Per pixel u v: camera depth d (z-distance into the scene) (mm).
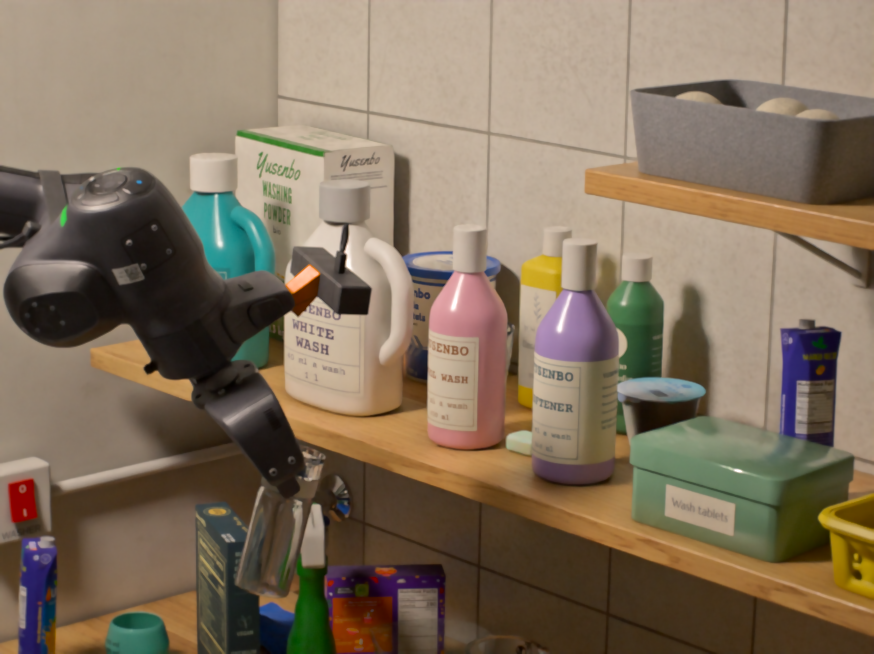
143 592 2665
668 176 1851
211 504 2439
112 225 1802
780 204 1745
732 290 2185
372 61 2532
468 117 2428
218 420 1852
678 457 1889
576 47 2293
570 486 2037
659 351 2190
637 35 2228
